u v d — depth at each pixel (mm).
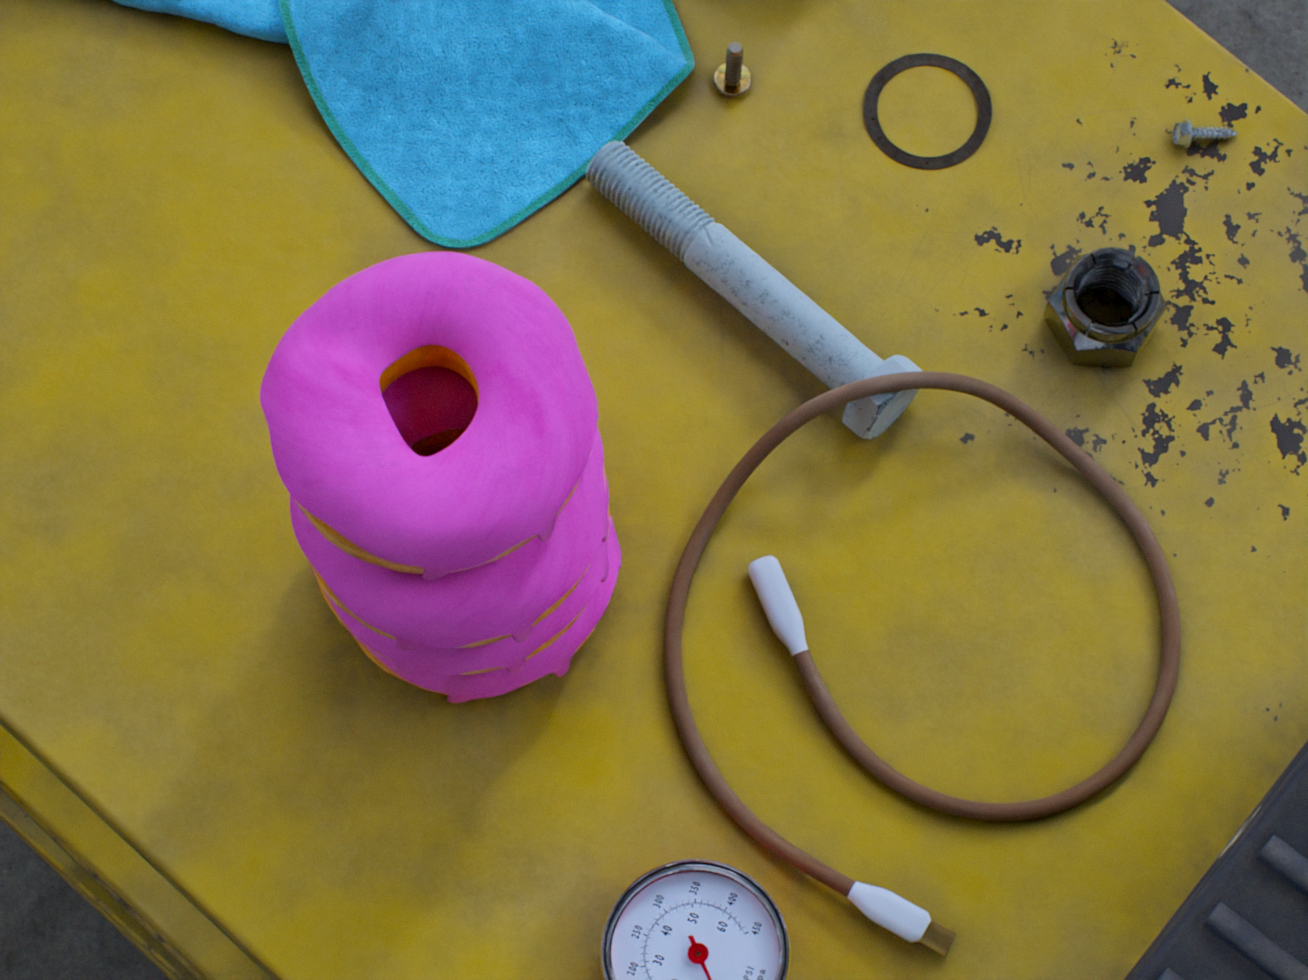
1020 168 1151
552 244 1139
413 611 979
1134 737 1084
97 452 1114
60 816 1503
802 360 1111
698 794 1081
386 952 1064
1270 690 1095
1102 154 1153
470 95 1151
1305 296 1138
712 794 1081
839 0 1169
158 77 1156
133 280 1133
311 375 958
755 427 1120
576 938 1066
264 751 1083
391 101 1147
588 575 1031
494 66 1151
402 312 968
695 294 1134
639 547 1106
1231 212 1147
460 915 1068
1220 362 1130
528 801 1079
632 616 1099
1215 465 1118
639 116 1147
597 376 1125
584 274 1136
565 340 971
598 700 1090
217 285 1133
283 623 1096
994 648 1098
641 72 1146
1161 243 1143
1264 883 947
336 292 972
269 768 1081
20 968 2004
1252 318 1135
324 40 1144
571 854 1074
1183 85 1161
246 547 1104
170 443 1115
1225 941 951
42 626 1095
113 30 1161
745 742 1086
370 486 944
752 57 1162
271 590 1100
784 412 1122
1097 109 1158
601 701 1090
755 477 1115
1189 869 1076
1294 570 1107
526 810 1078
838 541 1108
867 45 1164
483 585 979
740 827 1078
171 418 1118
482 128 1150
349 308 968
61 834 1501
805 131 1154
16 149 1147
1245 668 1097
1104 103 1159
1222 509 1114
